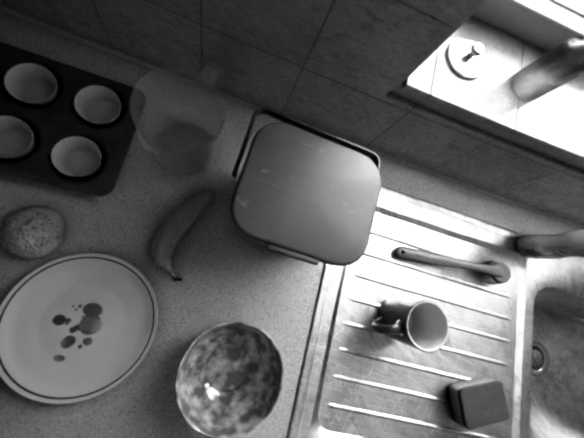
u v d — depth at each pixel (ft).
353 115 1.840
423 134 1.854
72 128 1.627
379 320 1.886
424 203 2.194
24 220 1.477
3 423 1.421
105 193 1.609
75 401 1.443
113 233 1.665
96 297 1.576
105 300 1.583
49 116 1.610
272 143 1.350
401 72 1.445
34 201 1.602
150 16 1.503
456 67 1.589
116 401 1.537
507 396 2.109
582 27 1.695
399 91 1.606
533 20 1.669
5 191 1.579
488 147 1.829
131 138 1.692
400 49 1.328
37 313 1.501
